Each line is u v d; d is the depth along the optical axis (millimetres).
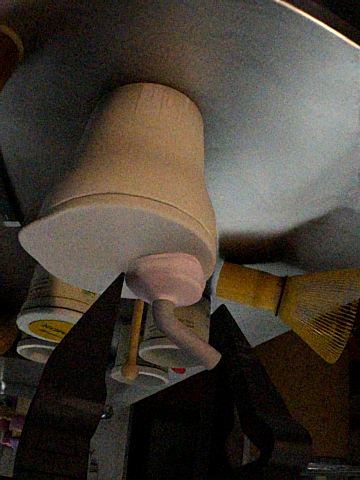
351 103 137
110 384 787
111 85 151
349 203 214
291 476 144
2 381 880
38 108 166
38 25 111
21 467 107
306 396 1934
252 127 170
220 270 302
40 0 97
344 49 106
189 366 402
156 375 449
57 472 111
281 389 2004
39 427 112
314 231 253
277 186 215
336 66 117
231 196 232
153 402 5632
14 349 581
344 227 240
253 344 500
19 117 172
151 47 126
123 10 105
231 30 111
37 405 108
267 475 139
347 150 170
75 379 116
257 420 145
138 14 107
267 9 96
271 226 258
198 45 123
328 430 1899
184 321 352
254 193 226
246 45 118
